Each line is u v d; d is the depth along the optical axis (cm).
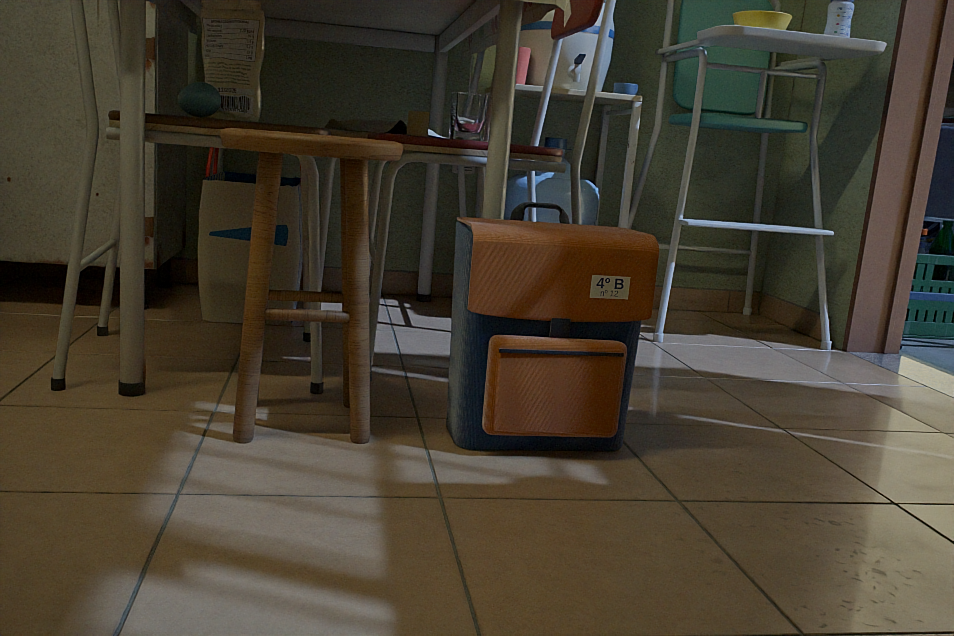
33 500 102.5
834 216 237.4
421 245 246.9
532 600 89.3
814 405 173.3
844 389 188.2
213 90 148.0
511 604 88.2
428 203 243.5
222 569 90.3
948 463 144.2
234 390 151.5
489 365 126.2
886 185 220.6
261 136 116.7
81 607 81.2
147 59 193.4
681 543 105.6
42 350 166.6
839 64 238.6
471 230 125.2
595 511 113.0
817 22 250.8
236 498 107.8
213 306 201.4
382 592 88.4
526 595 90.2
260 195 121.7
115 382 150.5
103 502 103.5
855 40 201.9
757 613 90.4
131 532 96.7
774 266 268.1
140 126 135.7
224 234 197.5
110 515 100.3
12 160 193.5
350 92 242.8
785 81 261.8
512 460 128.9
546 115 252.8
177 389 149.5
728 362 204.8
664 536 107.2
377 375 168.7
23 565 87.8
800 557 104.5
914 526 116.9
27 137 192.9
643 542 105.0
